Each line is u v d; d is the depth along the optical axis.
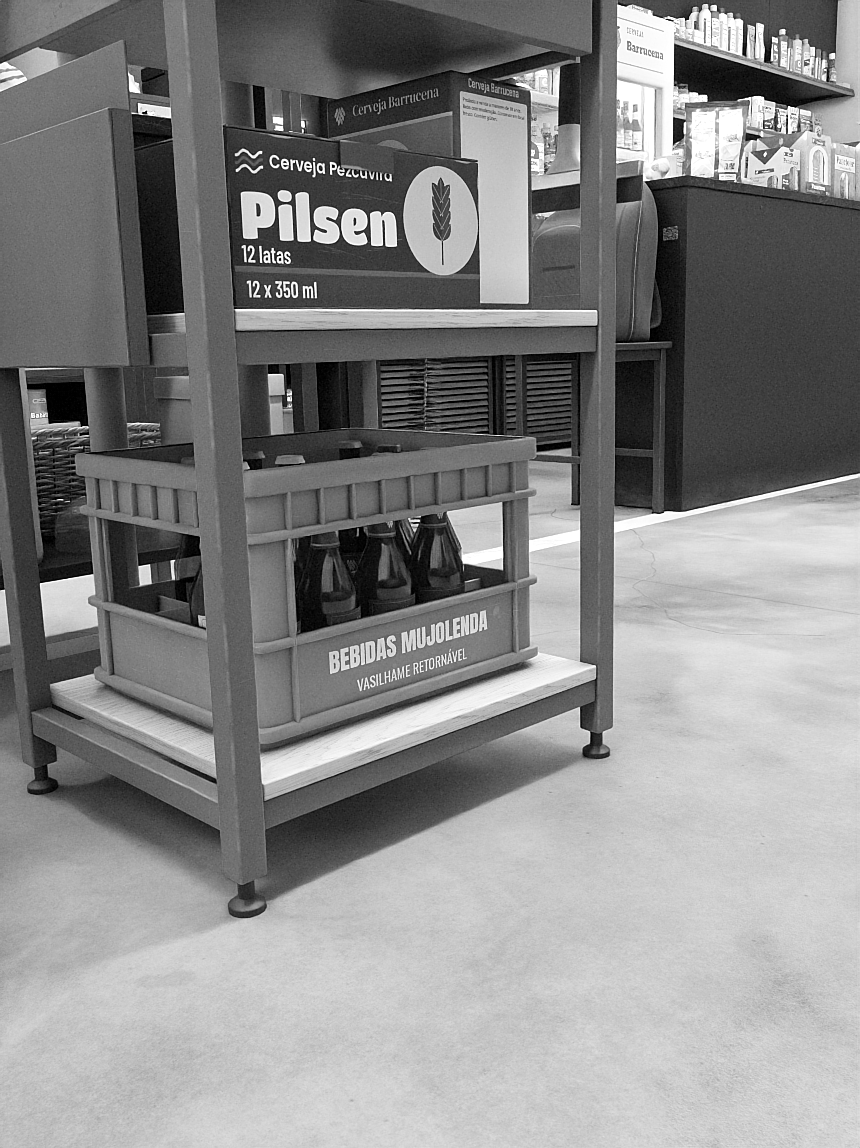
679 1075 0.704
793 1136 0.647
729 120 3.030
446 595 1.129
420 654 1.095
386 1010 0.781
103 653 1.161
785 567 2.227
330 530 0.987
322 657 1.007
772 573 2.175
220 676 0.874
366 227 0.939
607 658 1.222
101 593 1.130
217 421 0.832
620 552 2.430
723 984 0.801
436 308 1.010
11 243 0.972
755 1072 0.704
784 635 1.725
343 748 0.983
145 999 0.802
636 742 1.285
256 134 0.850
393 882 0.966
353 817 1.102
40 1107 0.690
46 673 1.167
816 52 6.433
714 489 3.056
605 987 0.801
